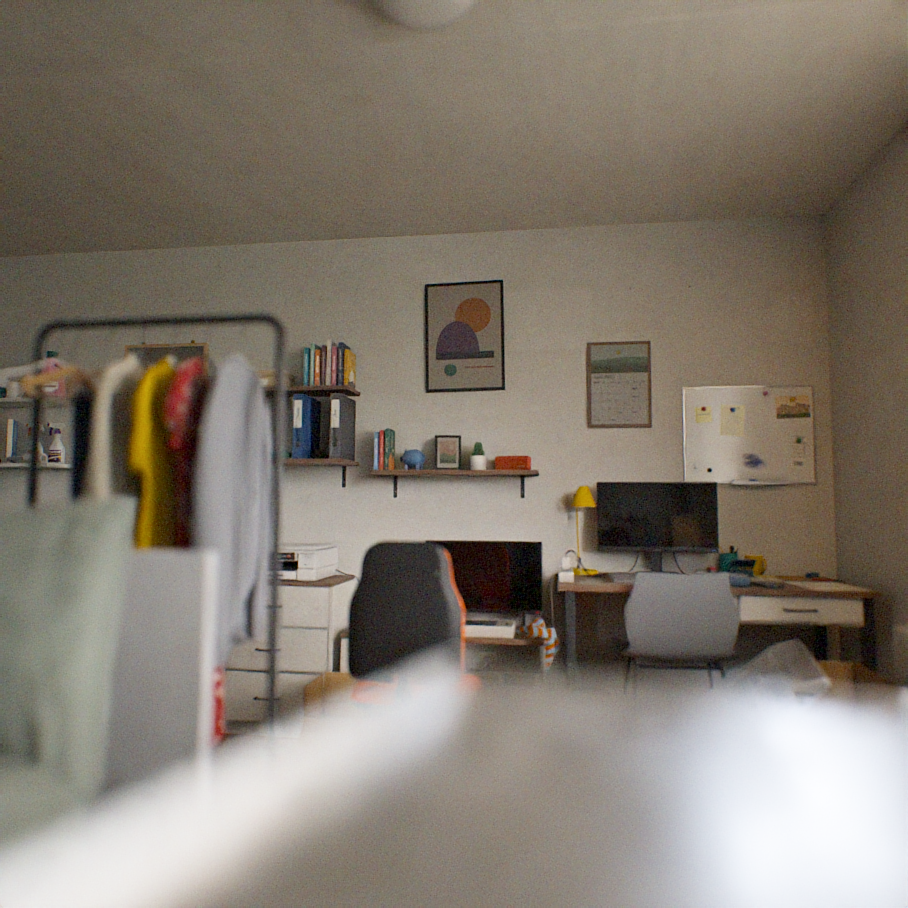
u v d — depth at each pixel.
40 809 0.844
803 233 3.363
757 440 3.308
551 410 3.476
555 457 3.454
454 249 3.616
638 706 0.499
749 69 2.254
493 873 0.271
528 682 0.563
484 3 1.965
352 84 2.347
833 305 3.240
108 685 1.193
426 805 0.332
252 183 3.074
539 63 2.230
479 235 3.602
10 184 3.099
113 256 3.909
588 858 0.283
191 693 1.284
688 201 3.227
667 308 3.431
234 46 2.156
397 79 2.318
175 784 1.275
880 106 2.456
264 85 2.356
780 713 0.484
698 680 3.273
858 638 2.990
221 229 3.590
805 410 3.286
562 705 0.500
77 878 0.240
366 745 0.414
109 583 1.189
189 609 1.298
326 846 0.291
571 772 0.374
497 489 3.485
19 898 0.221
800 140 2.686
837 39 2.107
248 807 0.325
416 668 2.221
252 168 2.937
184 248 3.847
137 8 1.994
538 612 3.260
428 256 3.634
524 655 3.401
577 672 3.357
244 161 2.878
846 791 0.351
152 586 1.312
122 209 3.354
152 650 1.302
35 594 1.149
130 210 3.365
